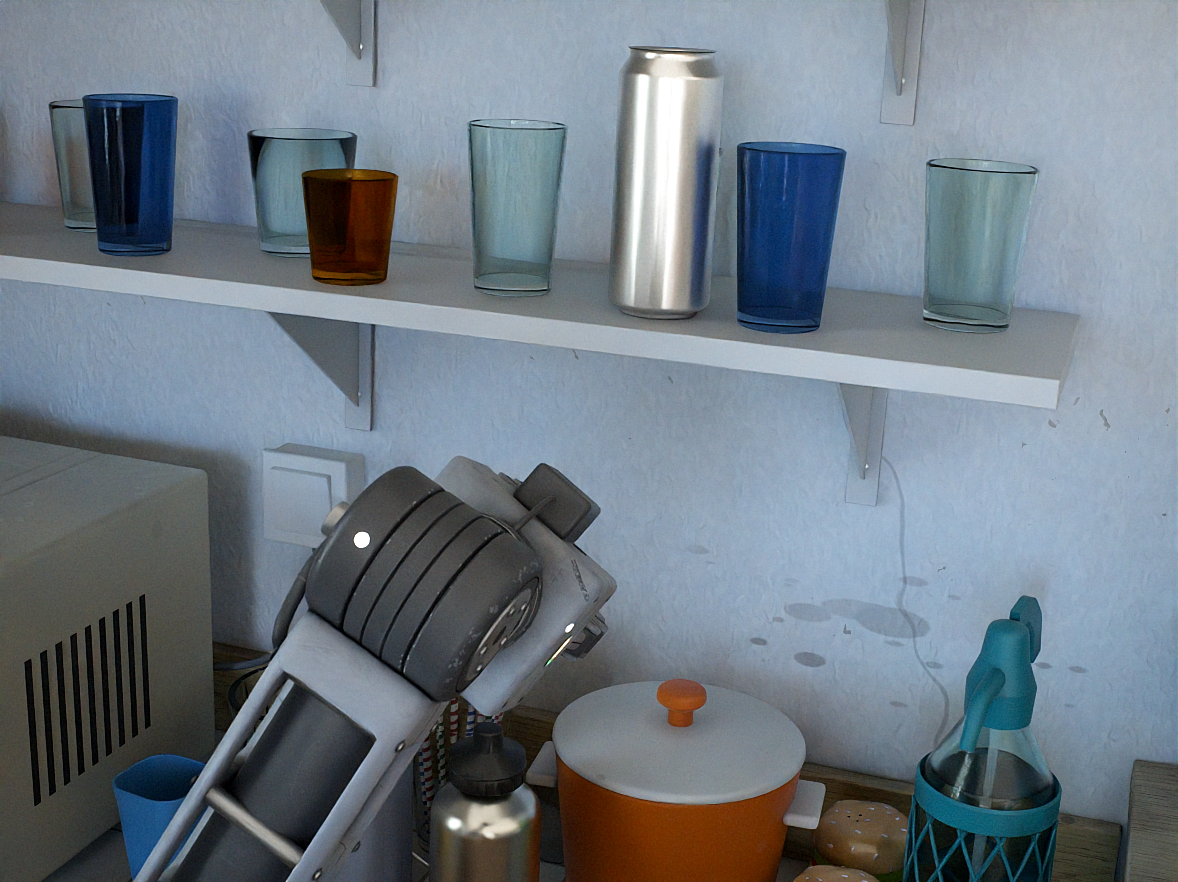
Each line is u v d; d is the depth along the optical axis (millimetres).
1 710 1078
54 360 1412
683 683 1114
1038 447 1129
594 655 1297
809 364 946
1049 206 1085
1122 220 1071
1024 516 1145
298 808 605
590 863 1087
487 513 698
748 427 1202
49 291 1395
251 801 608
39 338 1412
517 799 1013
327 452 1323
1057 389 899
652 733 1098
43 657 1114
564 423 1254
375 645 594
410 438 1306
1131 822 1066
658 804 1039
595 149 1188
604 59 1168
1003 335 1010
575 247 1213
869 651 1213
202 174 1311
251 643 1415
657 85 961
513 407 1266
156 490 1232
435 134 1230
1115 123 1057
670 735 1096
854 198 1130
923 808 1042
